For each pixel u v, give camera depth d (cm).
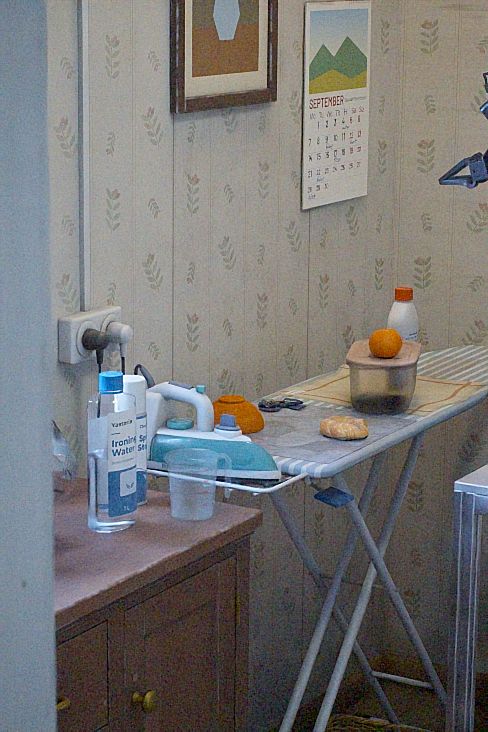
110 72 324.3
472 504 333.2
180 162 347.2
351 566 430.8
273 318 384.9
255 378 381.4
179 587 277.5
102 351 320.4
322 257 400.3
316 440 334.8
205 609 286.3
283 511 359.4
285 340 390.5
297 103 382.9
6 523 62.4
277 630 402.9
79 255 322.8
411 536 441.6
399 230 428.6
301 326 395.9
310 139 387.4
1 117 59.6
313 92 386.1
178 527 284.0
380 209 421.7
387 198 424.1
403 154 424.6
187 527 284.1
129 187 333.6
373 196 417.9
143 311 342.4
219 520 287.7
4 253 60.6
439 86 417.0
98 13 319.2
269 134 374.5
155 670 275.1
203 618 285.7
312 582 414.6
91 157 322.5
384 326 430.7
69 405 325.6
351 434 333.8
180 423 317.3
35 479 63.6
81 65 315.4
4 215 60.4
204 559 282.7
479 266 420.1
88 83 319.1
